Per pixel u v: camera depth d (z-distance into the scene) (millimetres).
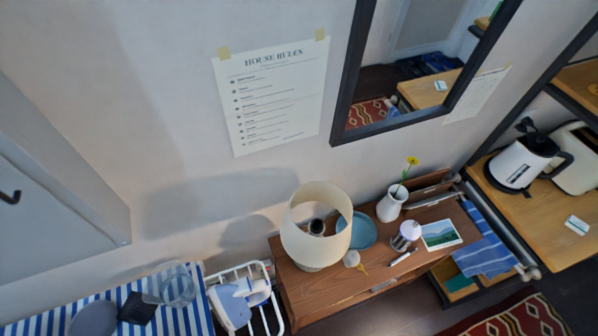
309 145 800
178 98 532
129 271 988
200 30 452
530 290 1824
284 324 1673
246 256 1281
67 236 559
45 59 405
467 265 1347
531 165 1073
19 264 572
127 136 555
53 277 843
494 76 874
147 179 668
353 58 581
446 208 1252
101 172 601
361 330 1669
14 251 537
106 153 568
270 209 1012
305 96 646
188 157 662
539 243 1071
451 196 1202
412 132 959
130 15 401
